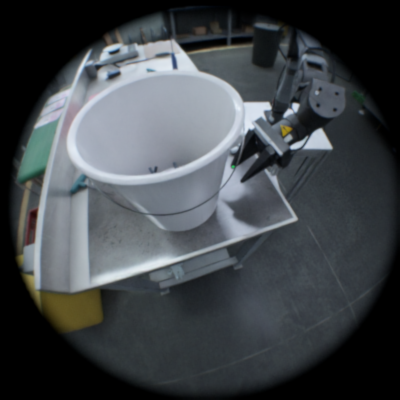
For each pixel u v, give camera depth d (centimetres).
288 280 114.1
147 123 39.2
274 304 107.4
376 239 123.3
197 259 104.0
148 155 45.5
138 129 38.9
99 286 38.3
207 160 20.0
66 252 40.4
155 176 19.0
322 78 28.8
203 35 310.6
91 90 82.1
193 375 89.4
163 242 42.3
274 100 66.7
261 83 235.8
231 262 102.5
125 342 98.6
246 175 36.8
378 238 123.5
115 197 49.1
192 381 87.6
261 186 49.1
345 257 118.8
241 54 292.4
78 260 40.7
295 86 31.3
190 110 37.5
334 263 117.4
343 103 23.5
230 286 114.1
